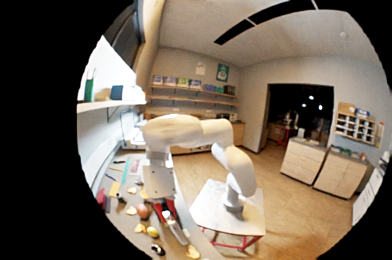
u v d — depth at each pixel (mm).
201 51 2425
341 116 1211
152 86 1735
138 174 370
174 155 2219
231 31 1479
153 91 1997
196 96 2834
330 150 1186
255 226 331
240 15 981
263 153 3214
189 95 2697
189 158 2301
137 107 1197
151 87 1837
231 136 356
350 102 1004
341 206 508
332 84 1316
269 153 3241
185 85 2307
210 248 128
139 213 128
